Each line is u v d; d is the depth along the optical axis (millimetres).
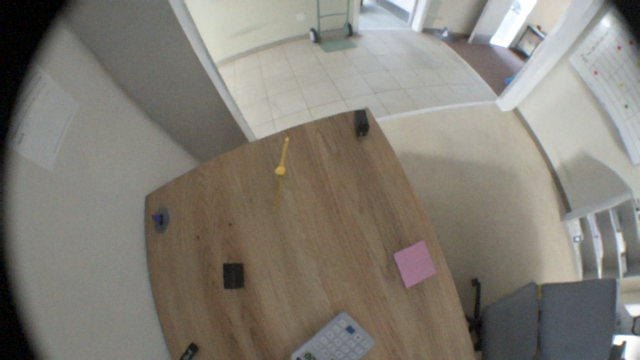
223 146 829
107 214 243
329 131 455
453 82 1610
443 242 1114
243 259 361
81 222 160
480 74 1741
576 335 286
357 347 302
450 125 1403
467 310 979
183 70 400
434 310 337
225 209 392
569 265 1028
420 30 1955
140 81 325
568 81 724
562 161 1139
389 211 399
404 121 1386
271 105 1413
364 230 386
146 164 425
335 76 1532
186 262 351
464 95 1554
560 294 442
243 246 369
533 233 1134
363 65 1602
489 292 1008
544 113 1171
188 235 370
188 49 349
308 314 334
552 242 1107
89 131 185
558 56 665
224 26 1218
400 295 348
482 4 1415
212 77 506
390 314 336
